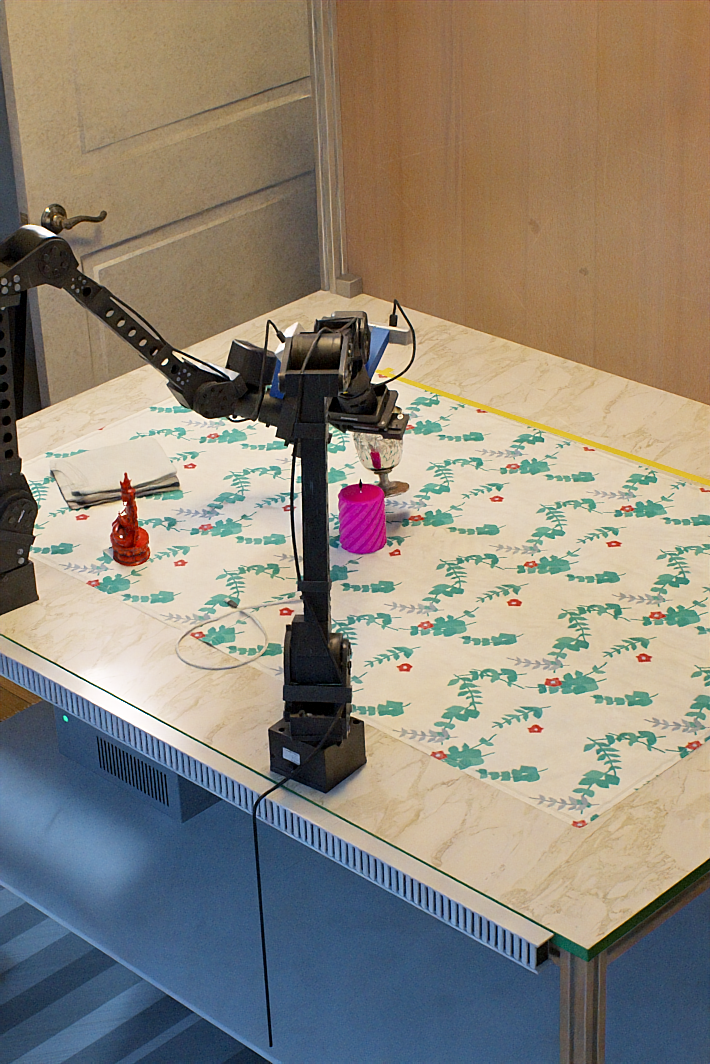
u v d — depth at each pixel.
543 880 2.751
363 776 2.970
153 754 3.120
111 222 4.713
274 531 3.587
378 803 2.914
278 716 3.111
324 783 2.936
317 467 2.885
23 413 5.144
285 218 5.071
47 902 3.713
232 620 3.348
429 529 3.557
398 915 3.627
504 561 3.455
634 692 3.108
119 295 4.797
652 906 2.708
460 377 4.064
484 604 3.344
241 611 3.362
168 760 3.091
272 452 3.838
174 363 3.443
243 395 3.544
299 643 2.919
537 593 3.363
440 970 3.500
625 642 3.225
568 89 3.862
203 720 3.114
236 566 3.493
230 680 3.201
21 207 4.564
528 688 3.133
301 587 2.911
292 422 3.515
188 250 4.894
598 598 3.339
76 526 3.643
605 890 2.726
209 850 3.813
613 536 3.504
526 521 3.565
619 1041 3.332
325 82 4.237
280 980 3.502
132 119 4.665
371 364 3.459
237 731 3.084
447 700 3.118
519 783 2.933
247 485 3.735
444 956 3.529
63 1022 3.790
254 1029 3.405
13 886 3.757
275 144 4.972
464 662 3.204
